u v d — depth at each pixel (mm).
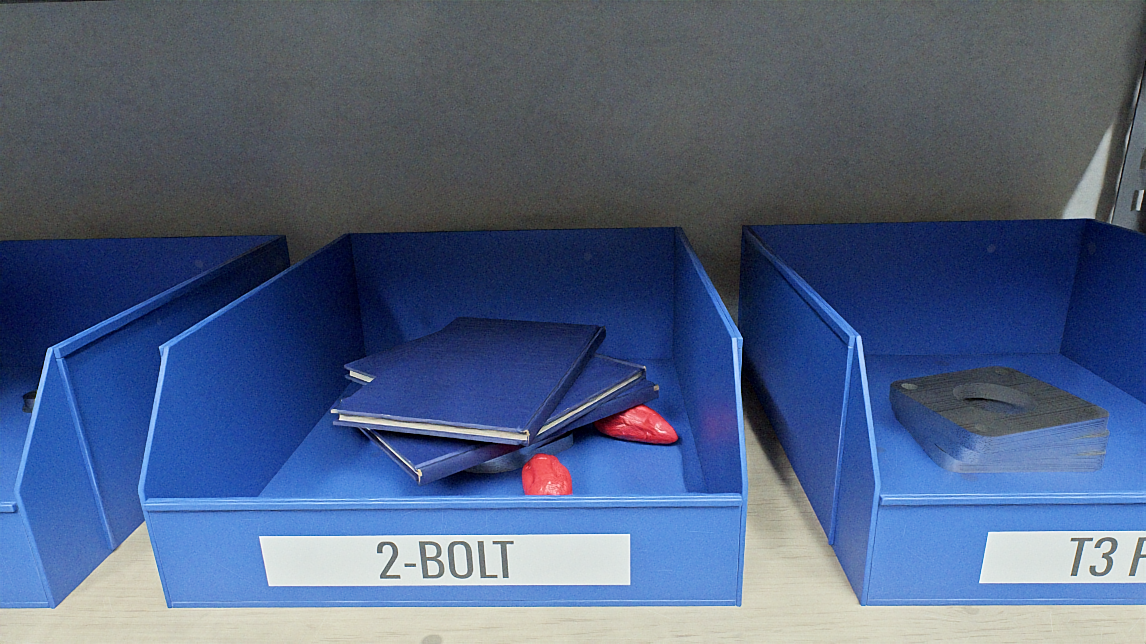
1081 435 471
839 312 669
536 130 684
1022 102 665
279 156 699
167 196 714
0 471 515
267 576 372
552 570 366
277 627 365
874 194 695
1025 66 655
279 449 508
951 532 353
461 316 680
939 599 366
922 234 644
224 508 356
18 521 365
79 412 402
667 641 349
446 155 694
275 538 364
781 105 671
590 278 665
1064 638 344
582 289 668
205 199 714
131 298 683
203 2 656
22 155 705
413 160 697
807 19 647
